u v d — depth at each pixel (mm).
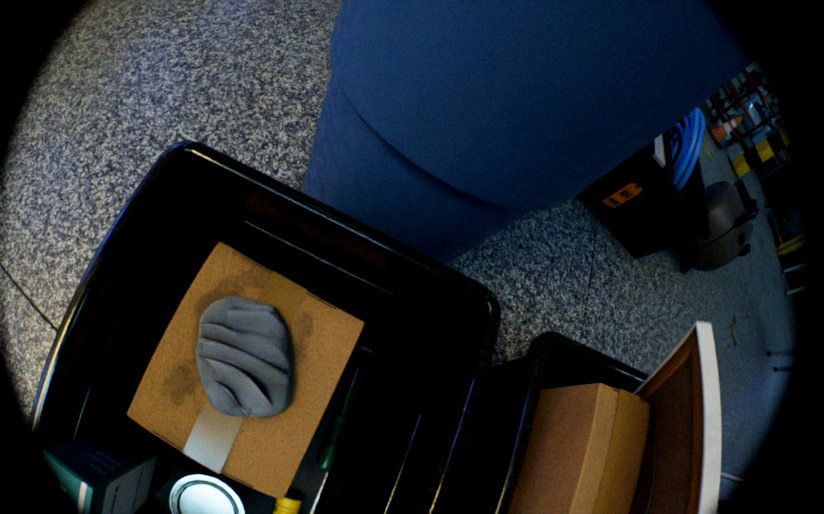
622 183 888
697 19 125
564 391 377
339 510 443
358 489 433
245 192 361
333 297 514
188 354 352
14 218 429
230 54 764
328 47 885
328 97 412
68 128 536
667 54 158
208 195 388
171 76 682
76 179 523
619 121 226
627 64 177
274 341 368
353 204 463
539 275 865
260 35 820
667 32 143
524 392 371
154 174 307
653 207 872
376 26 253
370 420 523
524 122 248
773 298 2150
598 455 299
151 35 695
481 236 476
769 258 2484
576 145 258
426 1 207
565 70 198
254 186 349
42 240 456
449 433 342
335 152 427
